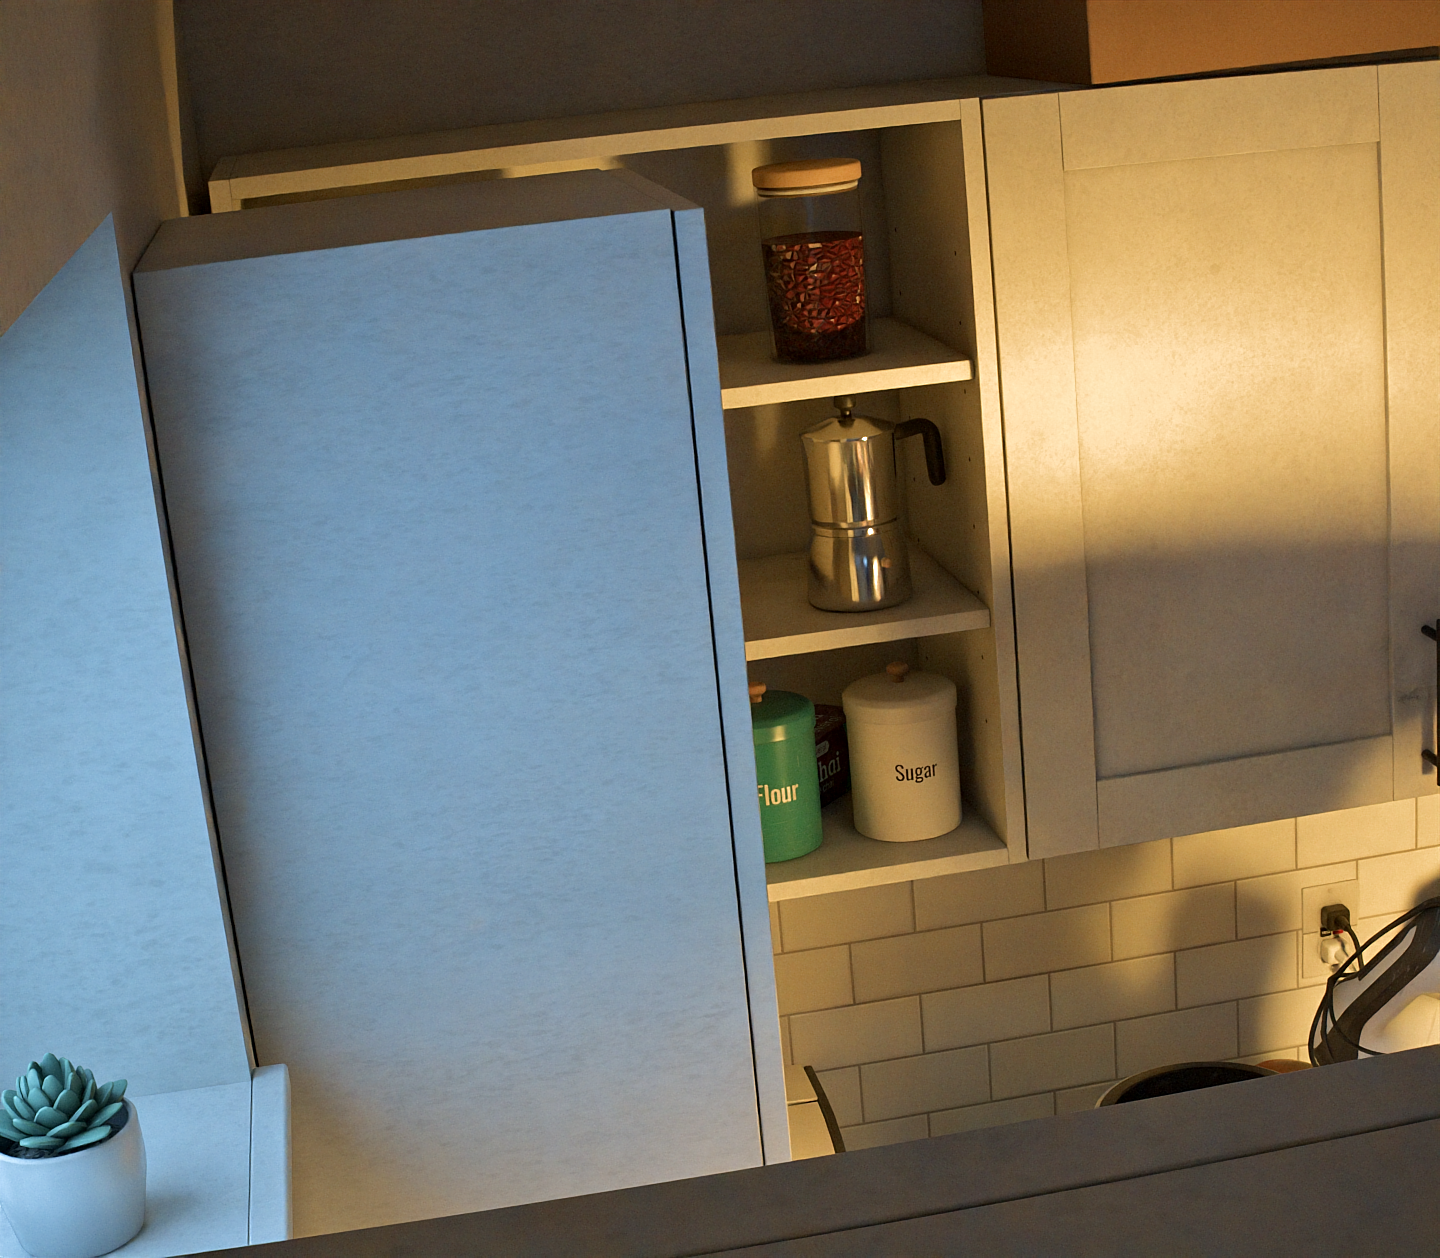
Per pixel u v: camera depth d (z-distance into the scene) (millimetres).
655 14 2307
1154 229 2111
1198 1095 286
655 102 2330
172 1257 271
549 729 1430
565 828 1448
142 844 1355
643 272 1367
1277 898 2667
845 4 2334
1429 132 2121
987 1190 269
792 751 2233
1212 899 2653
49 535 1300
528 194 1532
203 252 1386
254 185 1965
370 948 1448
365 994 1455
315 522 1374
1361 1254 247
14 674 1317
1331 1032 2007
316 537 1376
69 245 1033
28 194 907
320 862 1428
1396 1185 260
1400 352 2172
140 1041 1386
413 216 1465
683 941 1481
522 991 1472
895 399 2428
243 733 1400
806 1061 2621
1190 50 2074
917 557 2385
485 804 1436
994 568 2161
